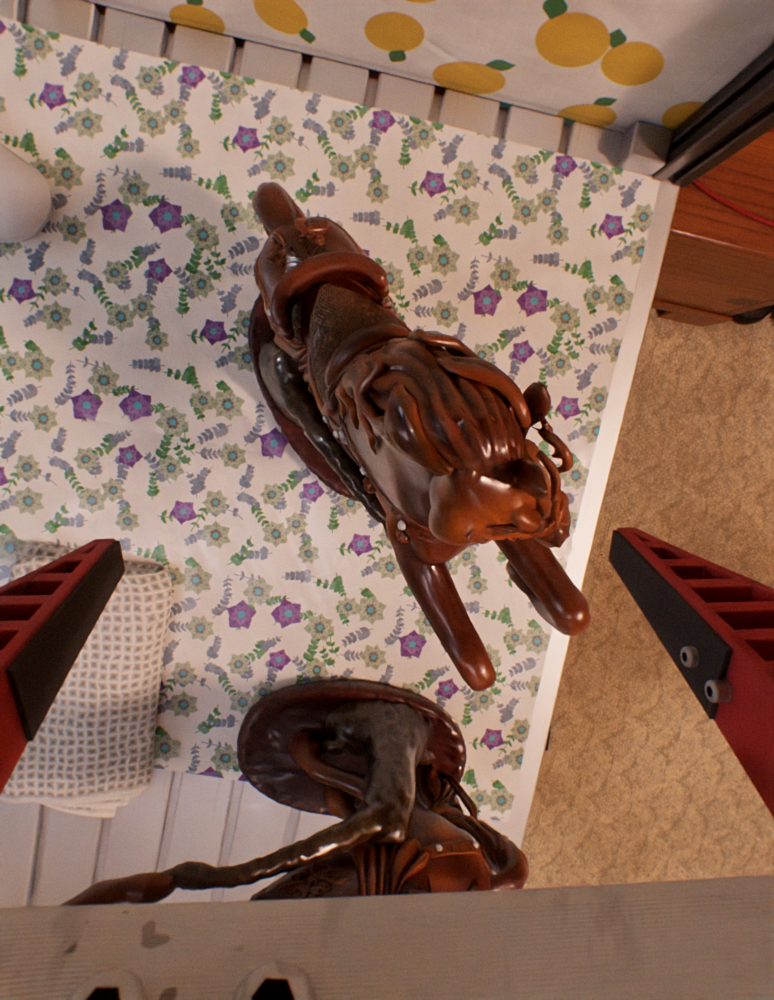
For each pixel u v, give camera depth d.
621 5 0.377
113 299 0.509
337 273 0.320
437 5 0.411
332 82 0.502
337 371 0.275
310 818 0.571
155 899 0.351
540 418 0.183
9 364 0.510
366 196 0.513
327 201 0.511
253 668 0.551
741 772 1.430
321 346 0.315
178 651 0.545
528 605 0.561
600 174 0.523
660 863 1.443
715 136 0.441
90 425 0.519
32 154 0.493
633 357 0.542
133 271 0.508
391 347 0.206
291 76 0.500
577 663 1.376
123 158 0.498
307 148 0.506
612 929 0.054
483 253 0.524
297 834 0.571
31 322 0.507
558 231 0.526
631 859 1.437
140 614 0.505
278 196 0.370
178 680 0.548
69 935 0.053
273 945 0.052
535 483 0.168
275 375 0.374
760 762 0.095
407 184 0.514
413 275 0.522
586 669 1.379
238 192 0.506
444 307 0.527
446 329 0.529
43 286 0.505
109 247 0.505
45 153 0.494
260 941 0.053
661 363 1.314
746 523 1.364
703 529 1.360
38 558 0.496
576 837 1.422
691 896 0.056
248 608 0.545
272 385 0.392
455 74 0.487
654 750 1.410
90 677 0.505
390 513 0.302
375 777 0.446
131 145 0.497
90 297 0.508
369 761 0.477
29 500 0.523
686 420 1.331
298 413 0.364
